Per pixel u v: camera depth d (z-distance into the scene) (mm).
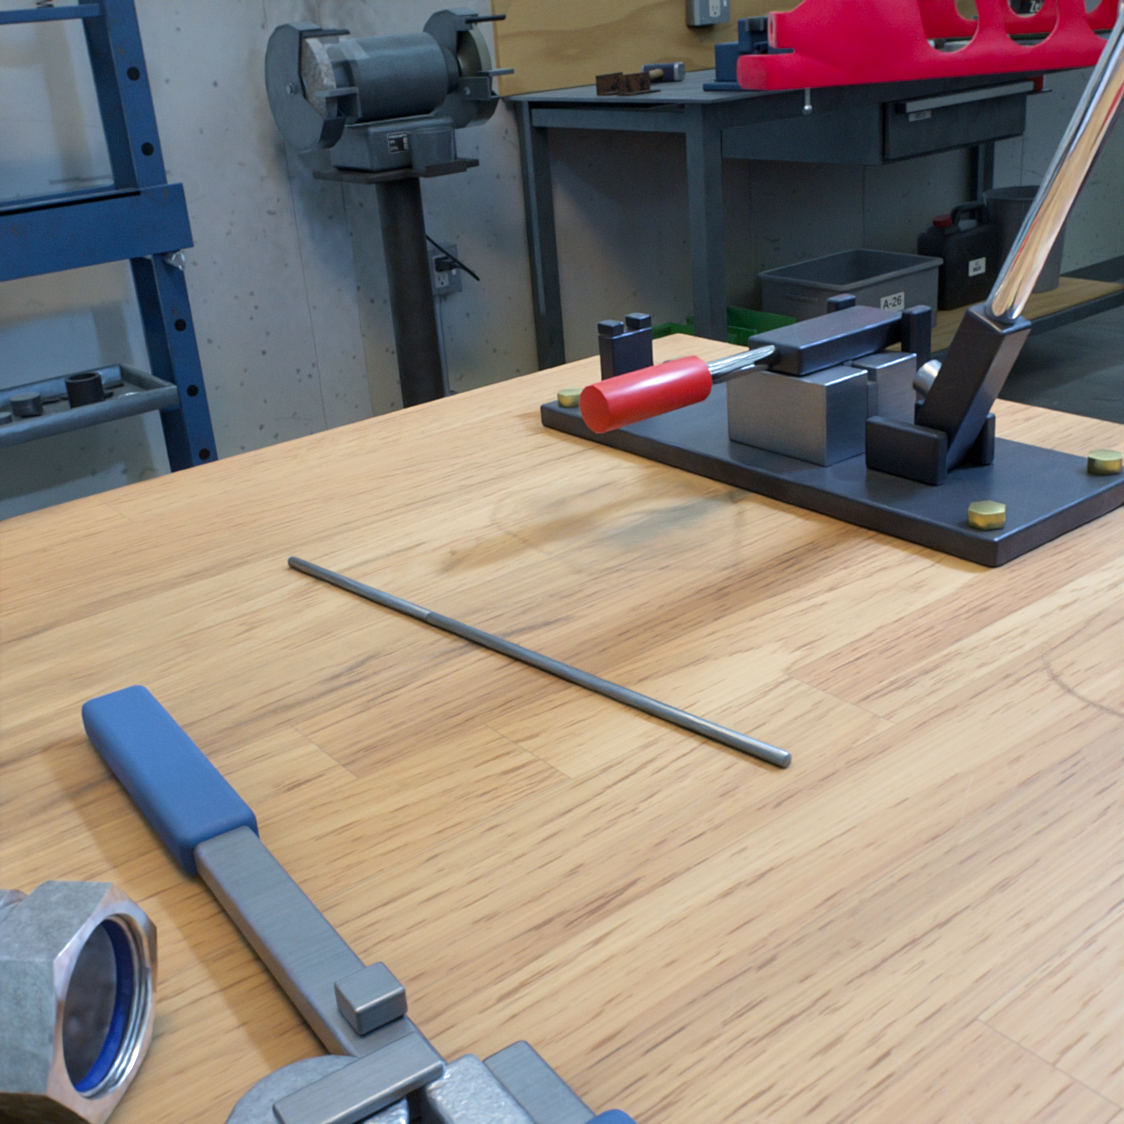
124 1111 282
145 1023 296
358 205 2917
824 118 3104
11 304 2529
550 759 399
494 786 388
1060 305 3673
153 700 424
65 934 268
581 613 491
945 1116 264
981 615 464
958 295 3702
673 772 387
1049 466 559
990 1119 263
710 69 3376
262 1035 300
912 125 3030
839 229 3870
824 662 441
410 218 2696
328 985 298
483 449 678
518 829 367
